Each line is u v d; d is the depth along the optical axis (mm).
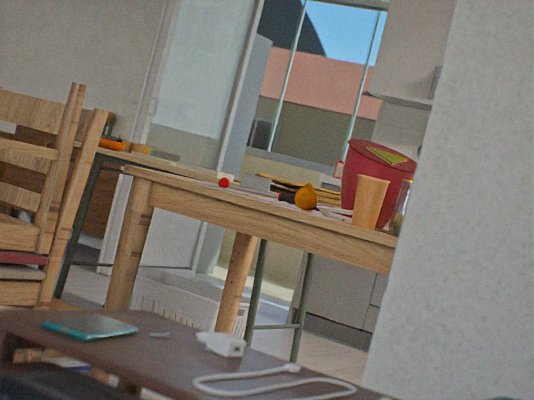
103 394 1092
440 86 1442
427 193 1437
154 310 4145
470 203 1404
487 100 1405
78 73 7316
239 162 7298
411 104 5879
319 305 5549
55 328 1252
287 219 2666
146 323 1480
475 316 1385
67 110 2368
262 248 3863
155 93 5794
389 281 1452
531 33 1382
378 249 2533
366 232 2498
